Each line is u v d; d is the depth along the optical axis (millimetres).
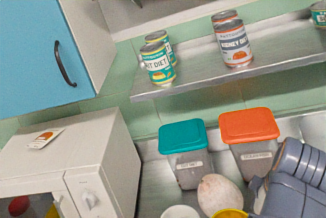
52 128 1201
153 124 1207
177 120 1174
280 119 1044
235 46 817
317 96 1014
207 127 1144
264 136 881
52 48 836
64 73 804
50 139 1103
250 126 938
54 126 1218
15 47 867
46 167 968
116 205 896
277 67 771
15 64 883
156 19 1089
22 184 943
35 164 1009
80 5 943
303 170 399
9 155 1135
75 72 837
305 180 397
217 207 837
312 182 393
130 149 1149
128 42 1142
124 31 1134
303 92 1022
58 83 861
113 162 968
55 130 1162
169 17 1075
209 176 906
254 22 999
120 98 1215
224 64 871
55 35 822
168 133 1062
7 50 877
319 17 844
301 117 1023
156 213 985
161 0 1066
